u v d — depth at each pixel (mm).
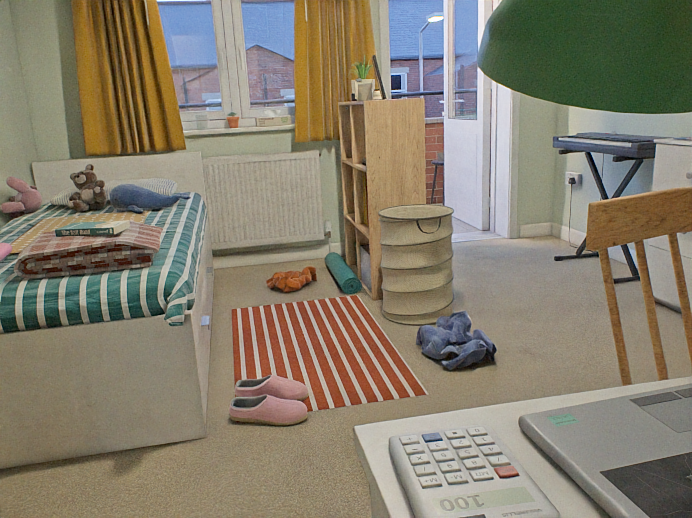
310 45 3675
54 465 1863
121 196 2876
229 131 3797
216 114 3934
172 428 1937
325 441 1908
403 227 2727
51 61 3546
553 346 2521
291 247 4096
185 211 2905
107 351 1835
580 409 578
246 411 2023
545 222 4425
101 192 2963
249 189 3856
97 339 1820
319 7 3617
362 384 2263
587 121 3892
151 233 2090
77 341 1810
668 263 2798
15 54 3449
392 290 2847
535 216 4398
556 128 4261
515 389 2175
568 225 4230
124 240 1890
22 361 1793
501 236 4464
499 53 300
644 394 598
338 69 3752
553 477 505
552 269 3594
